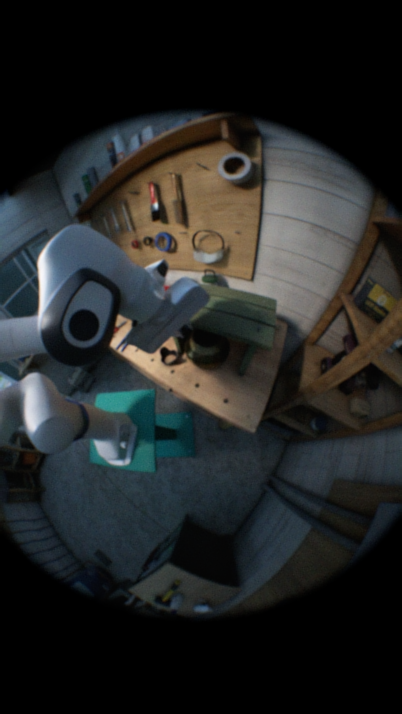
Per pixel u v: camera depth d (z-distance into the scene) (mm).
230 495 827
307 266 339
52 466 937
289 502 429
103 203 383
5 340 68
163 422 1252
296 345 673
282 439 1023
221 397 448
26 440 849
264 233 337
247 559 266
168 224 461
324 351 530
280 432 938
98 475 958
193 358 423
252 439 1079
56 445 132
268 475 850
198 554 343
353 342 296
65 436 152
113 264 112
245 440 1085
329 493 274
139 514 750
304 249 295
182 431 1189
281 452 959
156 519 727
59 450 139
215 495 844
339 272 261
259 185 172
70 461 1016
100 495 830
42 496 623
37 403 135
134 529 643
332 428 536
